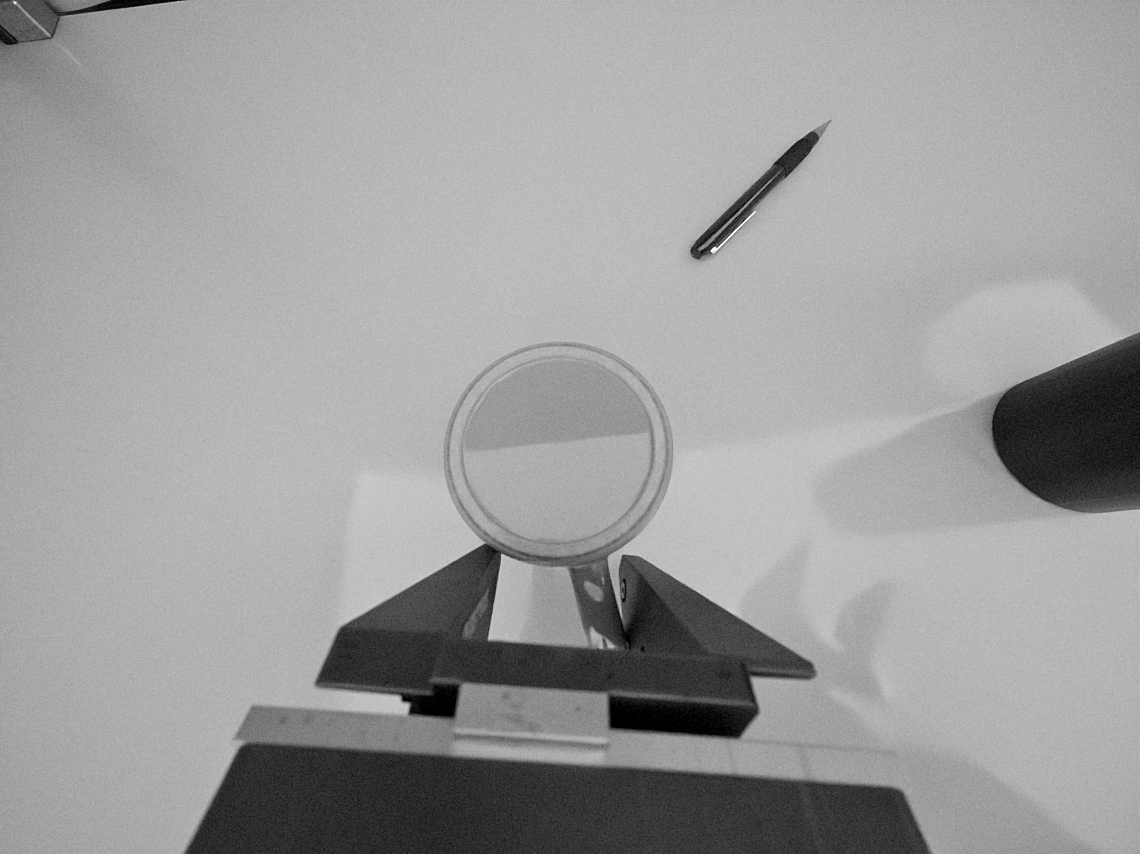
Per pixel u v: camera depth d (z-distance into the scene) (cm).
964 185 29.1
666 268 28.8
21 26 38.6
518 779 6.5
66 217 33.5
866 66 32.5
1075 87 30.7
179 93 36.6
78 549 26.0
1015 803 19.8
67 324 30.7
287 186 33.0
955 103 31.0
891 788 6.8
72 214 33.5
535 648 7.6
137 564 25.5
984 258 27.5
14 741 23.3
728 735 7.9
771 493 24.3
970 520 23.2
